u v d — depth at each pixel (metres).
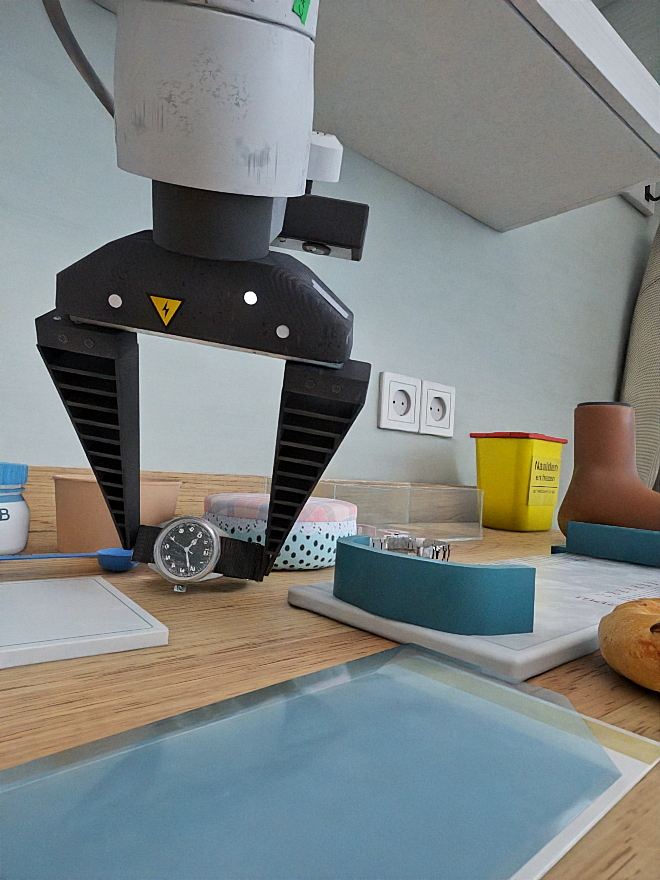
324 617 0.281
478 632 0.230
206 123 0.190
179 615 0.268
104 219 0.571
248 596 0.314
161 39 0.182
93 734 0.151
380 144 0.768
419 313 0.881
